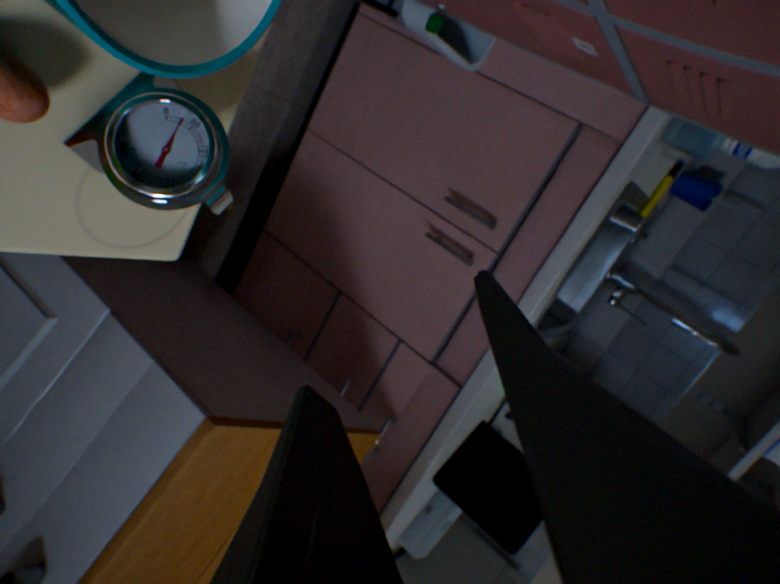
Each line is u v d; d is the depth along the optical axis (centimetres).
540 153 118.1
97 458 79.9
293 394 111.1
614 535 6.0
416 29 101.7
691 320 145.3
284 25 139.8
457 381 132.3
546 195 119.6
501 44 121.7
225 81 31.0
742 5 38.8
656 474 6.2
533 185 119.2
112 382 82.1
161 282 119.7
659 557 5.6
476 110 125.2
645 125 105.6
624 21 51.0
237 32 19.8
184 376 82.3
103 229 30.8
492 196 124.0
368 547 12.6
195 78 29.6
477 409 134.2
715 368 155.3
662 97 69.1
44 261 92.7
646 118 105.5
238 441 81.6
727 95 56.0
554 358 8.4
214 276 173.3
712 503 5.6
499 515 135.2
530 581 184.3
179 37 19.9
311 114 160.9
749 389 151.6
